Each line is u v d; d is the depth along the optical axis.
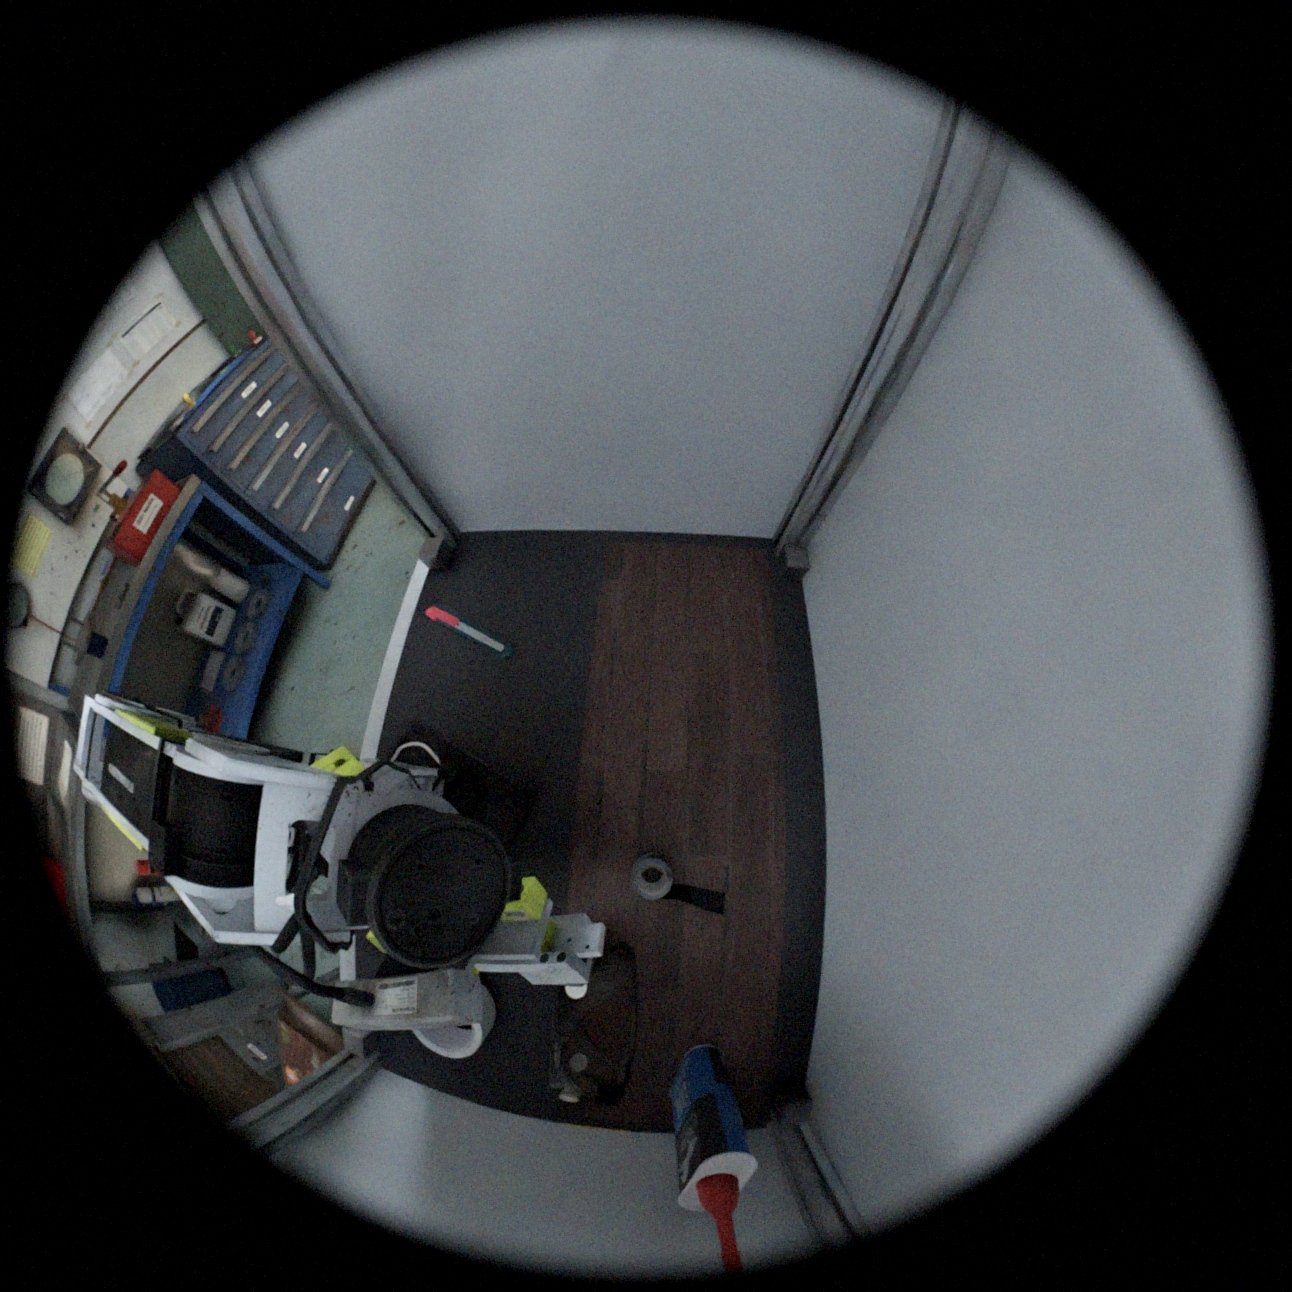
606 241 0.182
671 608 0.477
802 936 0.321
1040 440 0.120
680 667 0.445
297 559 1.172
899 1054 0.147
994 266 0.099
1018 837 0.132
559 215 0.161
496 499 0.473
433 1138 0.156
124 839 0.508
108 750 0.083
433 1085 0.240
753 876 0.351
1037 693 0.136
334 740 1.109
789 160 0.108
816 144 0.091
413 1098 0.209
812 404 0.305
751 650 0.451
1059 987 0.066
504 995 0.302
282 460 1.006
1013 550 0.153
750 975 0.307
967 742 0.187
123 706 0.105
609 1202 0.112
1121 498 0.077
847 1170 0.100
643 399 0.323
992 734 0.167
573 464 0.411
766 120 0.082
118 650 0.444
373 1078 0.215
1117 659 0.087
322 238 0.129
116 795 0.076
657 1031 0.285
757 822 0.373
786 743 0.406
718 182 0.134
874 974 0.219
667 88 0.067
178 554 0.883
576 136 0.103
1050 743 0.124
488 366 0.285
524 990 0.306
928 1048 0.126
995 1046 0.080
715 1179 0.106
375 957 0.310
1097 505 0.092
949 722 0.207
